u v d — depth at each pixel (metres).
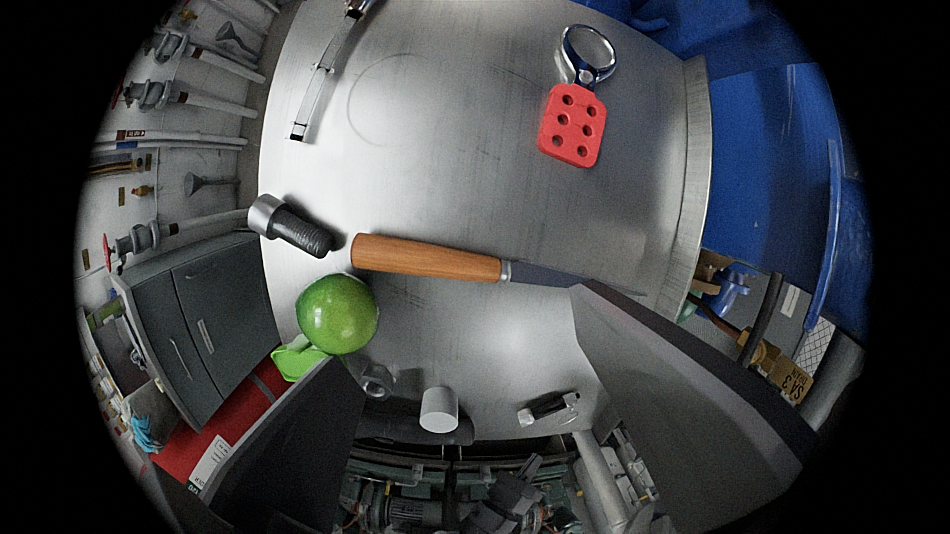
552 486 1.111
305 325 0.110
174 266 0.332
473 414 0.210
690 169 0.137
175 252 0.426
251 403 0.644
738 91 0.086
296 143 0.123
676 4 0.081
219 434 0.392
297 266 0.152
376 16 0.095
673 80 0.115
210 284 0.504
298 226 0.127
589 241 0.160
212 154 0.584
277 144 0.121
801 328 0.372
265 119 0.112
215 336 0.512
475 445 1.536
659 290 0.179
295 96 0.110
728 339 1.506
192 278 0.394
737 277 0.361
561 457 1.233
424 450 1.541
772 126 0.062
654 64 0.112
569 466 1.573
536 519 0.854
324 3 0.080
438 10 0.099
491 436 0.227
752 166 0.102
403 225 0.149
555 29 0.107
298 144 0.124
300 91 0.110
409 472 1.141
